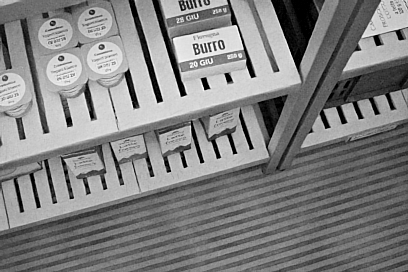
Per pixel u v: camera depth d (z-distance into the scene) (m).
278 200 1.596
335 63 0.977
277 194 1.598
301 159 1.628
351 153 1.635
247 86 1.018
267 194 1.601
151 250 1.549
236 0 1.068
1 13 0.588
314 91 1.112
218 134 1.427
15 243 1.551
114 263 1.537
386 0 1.055
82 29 0.974
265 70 1.027
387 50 1.043
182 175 1.424
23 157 0.977
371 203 1.596
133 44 1.039
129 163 1.431
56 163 1.429
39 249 1.546
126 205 1.587
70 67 0.953
